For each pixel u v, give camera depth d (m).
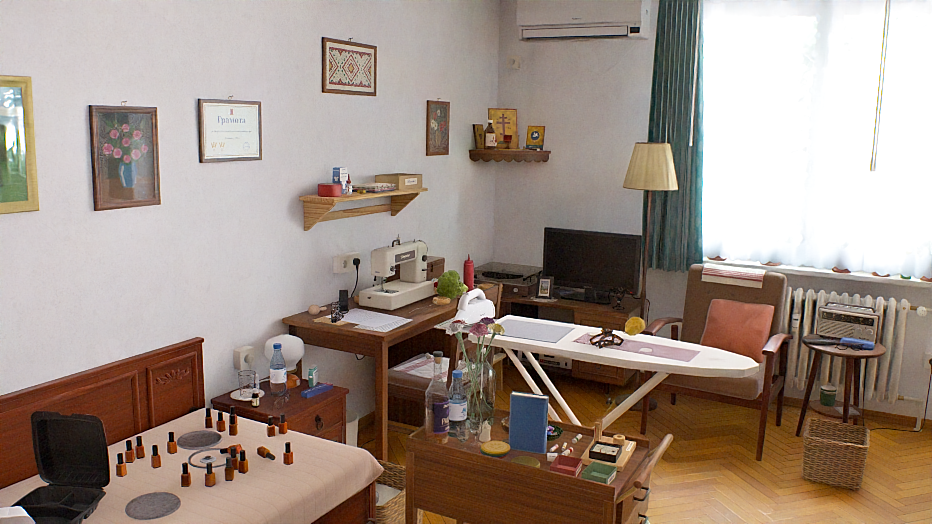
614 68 4.693
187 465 2.255
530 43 4.927
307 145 3.431
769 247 4.301
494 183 5.185
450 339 3.898
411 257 3.721
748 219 4.312
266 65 3.146
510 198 5.153
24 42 2.224
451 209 4.686
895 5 3.815
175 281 2.837
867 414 4.269
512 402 2.354
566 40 4.736
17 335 2.300
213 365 3.052
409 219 4.266
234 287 3.115
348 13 3.592
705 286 4.242
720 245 4.411
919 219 3.863
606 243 4.602
